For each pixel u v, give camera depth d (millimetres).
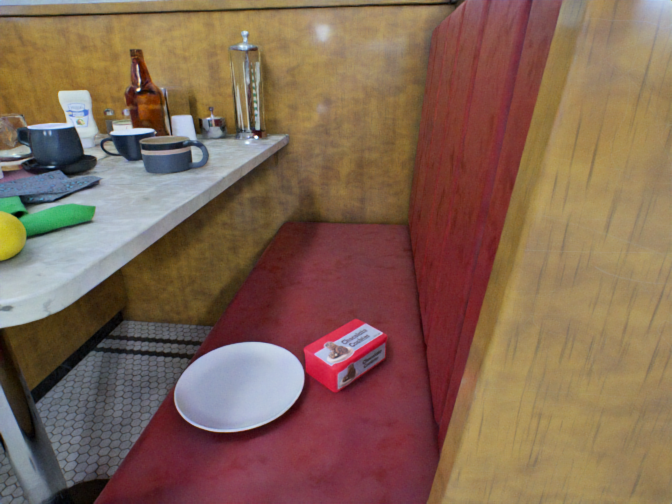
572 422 243
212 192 730
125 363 1423
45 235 504
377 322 824
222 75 1247
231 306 890
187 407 603
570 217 195
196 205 669
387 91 1210
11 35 1274
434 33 1053
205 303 1588
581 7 168
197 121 1312
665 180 184
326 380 650
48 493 780
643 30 163
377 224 1348
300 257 1116
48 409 1229
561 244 201
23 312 369
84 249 463
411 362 710
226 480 506
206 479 508
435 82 931
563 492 266
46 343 1226
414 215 1115
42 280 394
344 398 633
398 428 578
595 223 195
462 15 666
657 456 245
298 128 1283
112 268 463
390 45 1160
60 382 1337
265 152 1047
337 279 996
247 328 810
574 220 196
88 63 1280
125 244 485
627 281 204
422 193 977
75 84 1311
